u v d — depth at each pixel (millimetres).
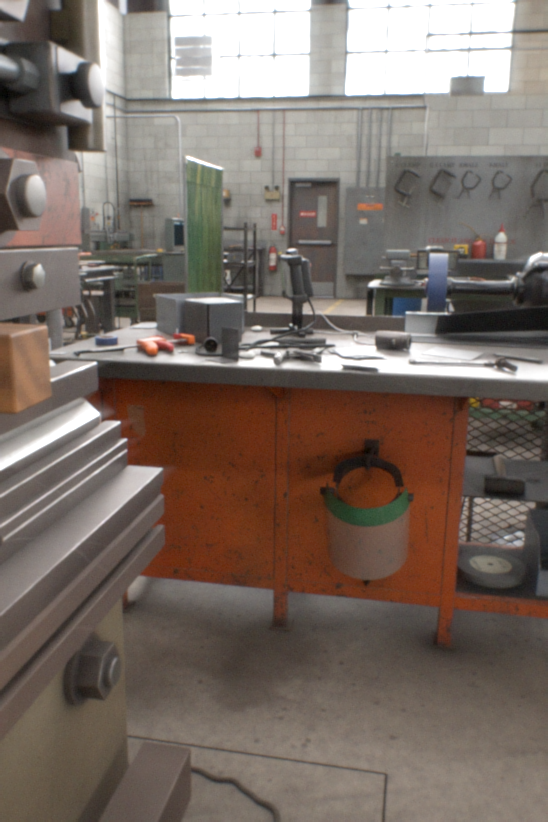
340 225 13168
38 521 904
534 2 11779
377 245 12862
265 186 13179
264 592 2392
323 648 2074
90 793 1136
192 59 12703
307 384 1661
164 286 7517
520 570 2138
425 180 4272
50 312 4249
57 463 965
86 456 1051
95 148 1001
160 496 1175
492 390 1586
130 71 13239
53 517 942
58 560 839
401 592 2060
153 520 1141
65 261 1048
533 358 1775
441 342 2069
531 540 2169
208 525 2126
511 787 1561
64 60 875
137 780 1152
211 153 13305
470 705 1831
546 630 2186
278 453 2032
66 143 1031
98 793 1167
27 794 938
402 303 6971
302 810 1490
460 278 4202
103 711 1168
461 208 4270
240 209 13441
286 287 2071
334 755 1649
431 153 9069
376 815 1480
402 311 6993
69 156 1042
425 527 2002
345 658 2026
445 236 4323
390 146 12698
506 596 2035
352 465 1952
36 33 936
